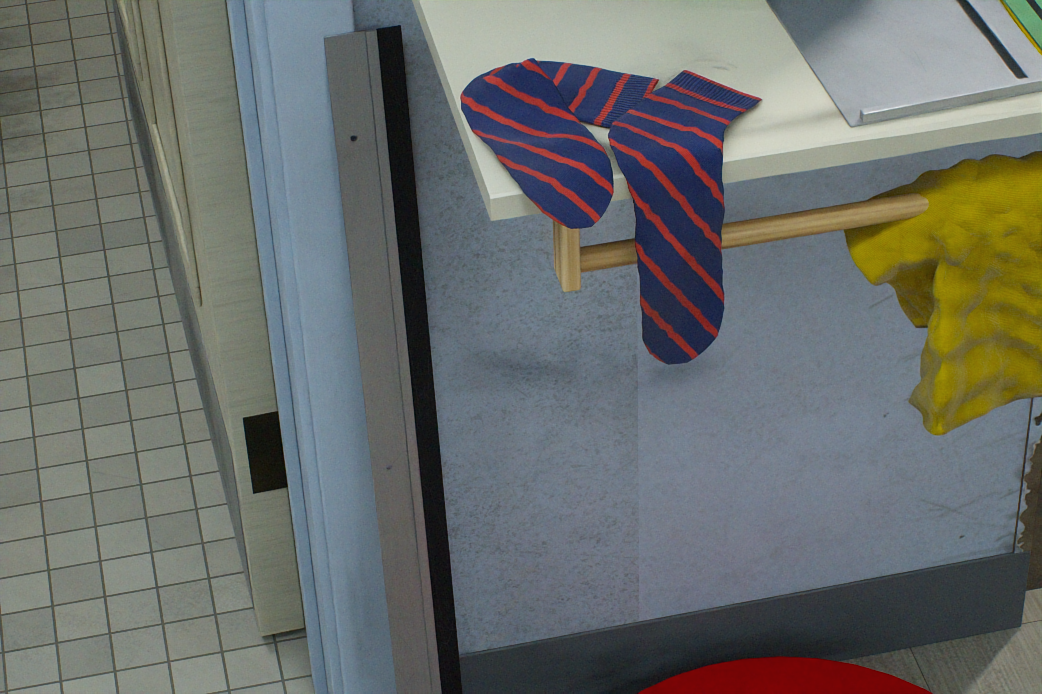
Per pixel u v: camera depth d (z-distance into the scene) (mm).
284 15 1794
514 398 2082
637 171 1506
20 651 2414
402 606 2107
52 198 2978
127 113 3109
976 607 2362
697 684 2261
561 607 2247
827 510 2244
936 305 1625
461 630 2237
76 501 2573
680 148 1511
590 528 2194
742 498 2211
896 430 2201
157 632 2427
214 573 2487
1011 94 1556
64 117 3107
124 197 2974
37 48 3230
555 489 2156
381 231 1907
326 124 1859
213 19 1974
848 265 2071
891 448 2213
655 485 2179
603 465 2151
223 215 2091
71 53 3218
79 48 3226
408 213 1902
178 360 2740
